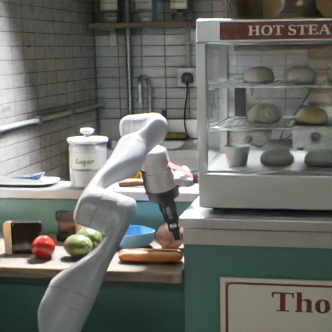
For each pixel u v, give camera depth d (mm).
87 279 1463
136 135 1708
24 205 2120
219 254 1747
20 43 2595
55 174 2948
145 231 2009
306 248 1711
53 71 2903
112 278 1771
